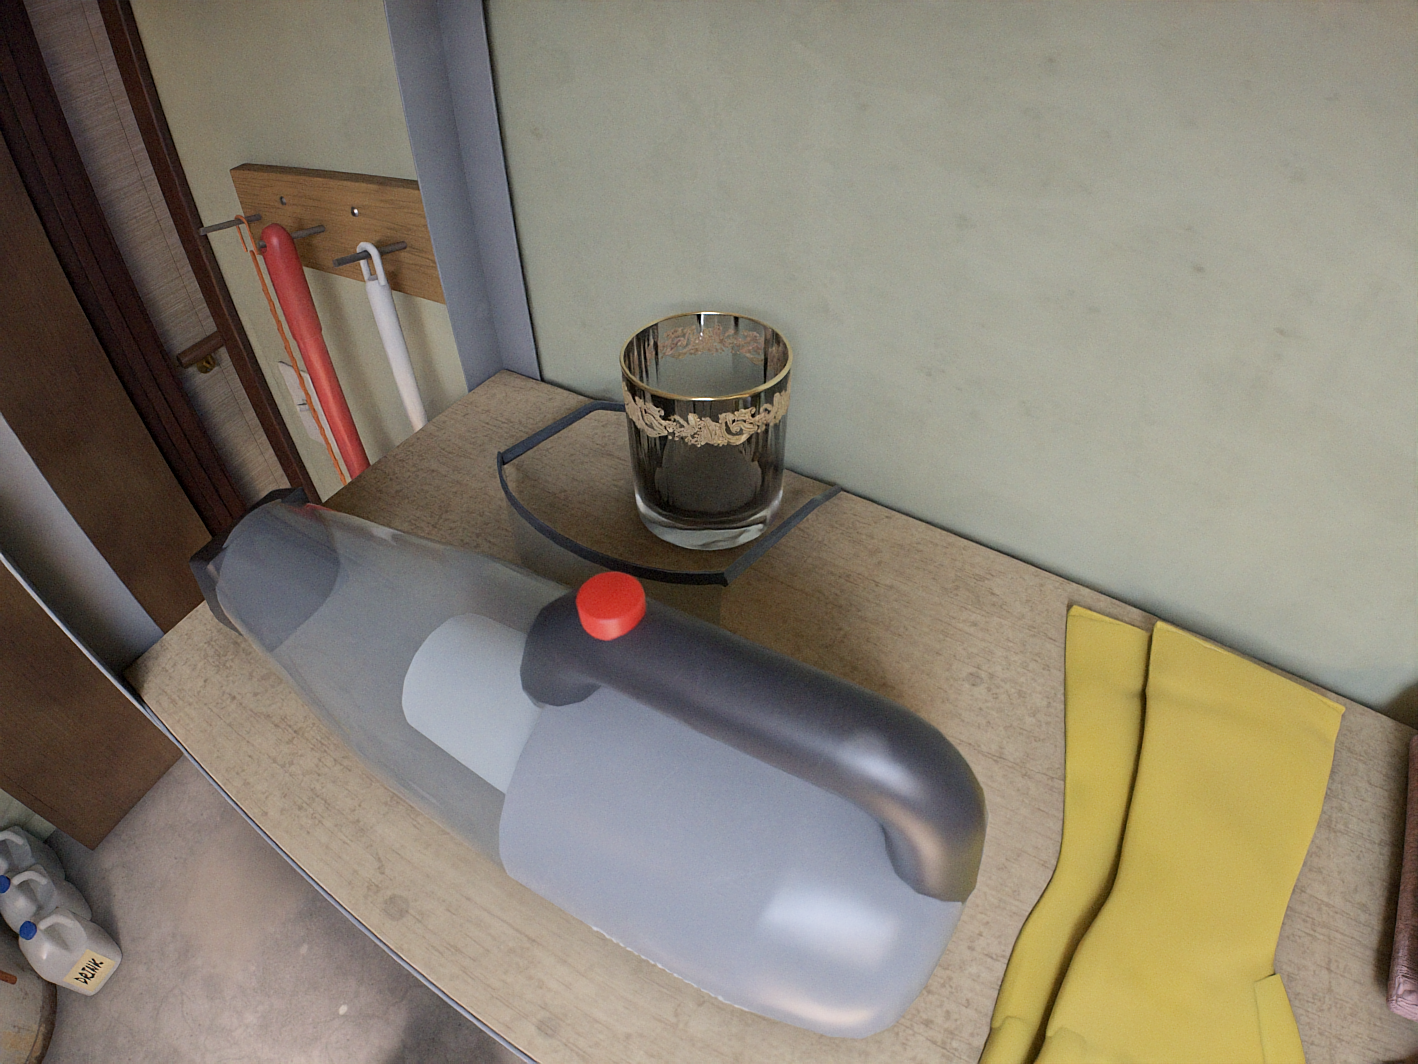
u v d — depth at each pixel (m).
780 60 0.292
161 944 1.357
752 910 0.175
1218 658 0.322
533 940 0.252
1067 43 0.230
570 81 0.349
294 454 0.896
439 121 0.377
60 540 0.276
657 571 0.318
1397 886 0.248
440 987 0.237
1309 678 0.346
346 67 0.415
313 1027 1.282
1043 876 0.269
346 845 0.273
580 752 0.198
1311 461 0.279
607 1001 0.237
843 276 0.353
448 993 0.235
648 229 0.393
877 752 0.149
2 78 0.822
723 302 0.402
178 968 1.325
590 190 0.394
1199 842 0.258
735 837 0.181
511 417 0.475
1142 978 0.223
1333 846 0.266
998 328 0.328
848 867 0.175
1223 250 0.249
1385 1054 0.200
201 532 1.580
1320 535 0.296
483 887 0.265
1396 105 0.178
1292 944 0.238
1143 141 0.239
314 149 0.488
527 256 0.454
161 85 0.535
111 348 1.248
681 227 0.381
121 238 1.249
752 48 0.293
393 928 0.251
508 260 0.445
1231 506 0.316
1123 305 0.288
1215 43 0.201
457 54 0.353
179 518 1.509
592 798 0.193
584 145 0.374
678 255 0.395
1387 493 0.265
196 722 0.308
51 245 1.047
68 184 1.026
